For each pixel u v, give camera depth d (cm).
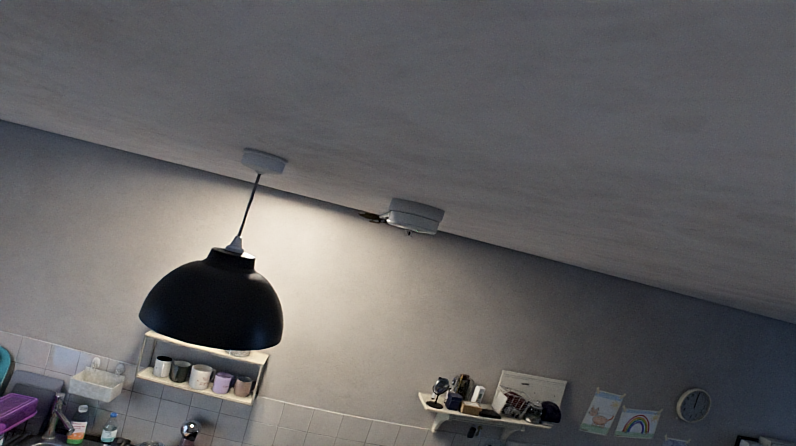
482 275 216.3
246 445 200.2
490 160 43.4
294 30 23.2
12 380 182.2
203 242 197.7
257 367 201.6
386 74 27.0
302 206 204.0
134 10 24.5
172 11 23.6
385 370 210.1
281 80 33.3
